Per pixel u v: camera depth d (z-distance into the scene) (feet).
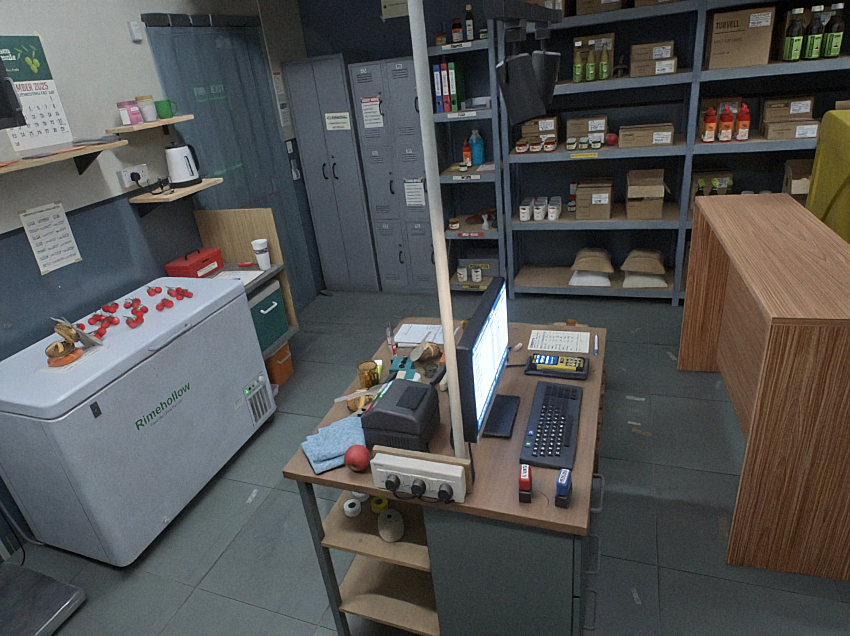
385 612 5.624
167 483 7.722
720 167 12.127
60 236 8.319
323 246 15.156
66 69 8.269
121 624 6.598
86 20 8.529
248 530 7.754
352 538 5.322
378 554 5.110
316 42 14.167
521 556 4.410
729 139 10.656
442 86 12.235
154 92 9.843
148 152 9.790
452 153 14.077
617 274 13.375
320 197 14.499
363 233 14.512
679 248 11.725
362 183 13.891
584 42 11.351
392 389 5.097
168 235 10.323
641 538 6.826
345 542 5.288
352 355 12.088
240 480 8.752
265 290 10.268
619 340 11.276
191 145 10.065
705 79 10.234
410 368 6.160
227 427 8.875
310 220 14.979
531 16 3.805
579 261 12.981
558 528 4.083
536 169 13.591
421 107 3.264
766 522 5.939
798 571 6.093
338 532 5.413
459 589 4.876
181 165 9.685
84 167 8.444
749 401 7.685
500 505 4.281
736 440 8.194
